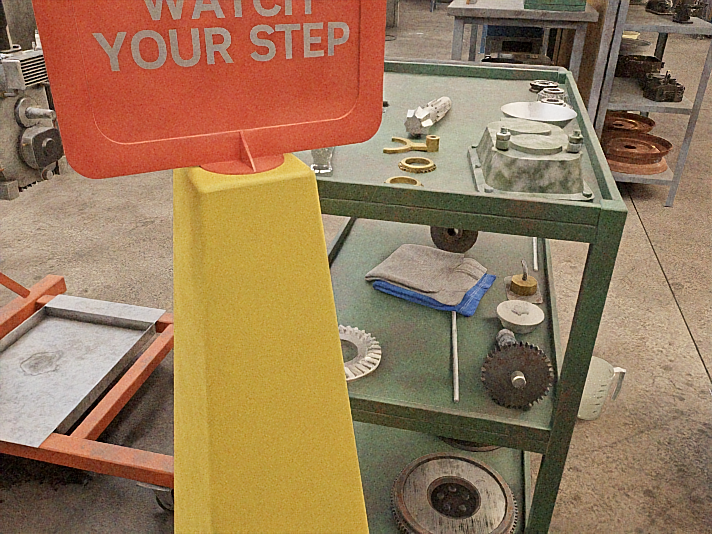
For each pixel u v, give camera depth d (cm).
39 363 172.6
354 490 61.8
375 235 150.9
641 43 404.6
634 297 233.7
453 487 124.1
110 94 42.6
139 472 136.3
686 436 168.7
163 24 42.2
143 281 238.4
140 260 253.5
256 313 49.5
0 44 131.3
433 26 919.1
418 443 137.4
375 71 50.9
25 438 142.1
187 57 43.8
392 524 118.4
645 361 198.4
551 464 91.4
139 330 187.6
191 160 46.9
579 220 73.4
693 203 318.1
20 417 153.4
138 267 248.2
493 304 123.5
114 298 227.1
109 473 139.0
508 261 140.0
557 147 78.8
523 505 122.3
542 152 78.2
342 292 126.7
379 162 92.4
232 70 45.7
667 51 749.0
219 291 47.3
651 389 186.1
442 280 129.5
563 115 109.7
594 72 292.0
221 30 44.1
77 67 40.7
